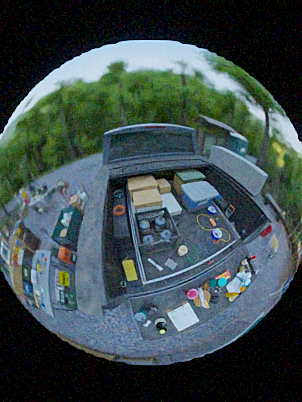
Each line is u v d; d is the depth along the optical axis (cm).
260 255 111.2
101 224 59.7
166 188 132.7
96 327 47.7
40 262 69.7
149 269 76.0
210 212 115.8
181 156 152.3
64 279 102.9
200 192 108.6
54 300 57.8
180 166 127.0
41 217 232.4
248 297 52.3
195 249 85.7
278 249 82.8
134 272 78.4
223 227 100.4
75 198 218.5
